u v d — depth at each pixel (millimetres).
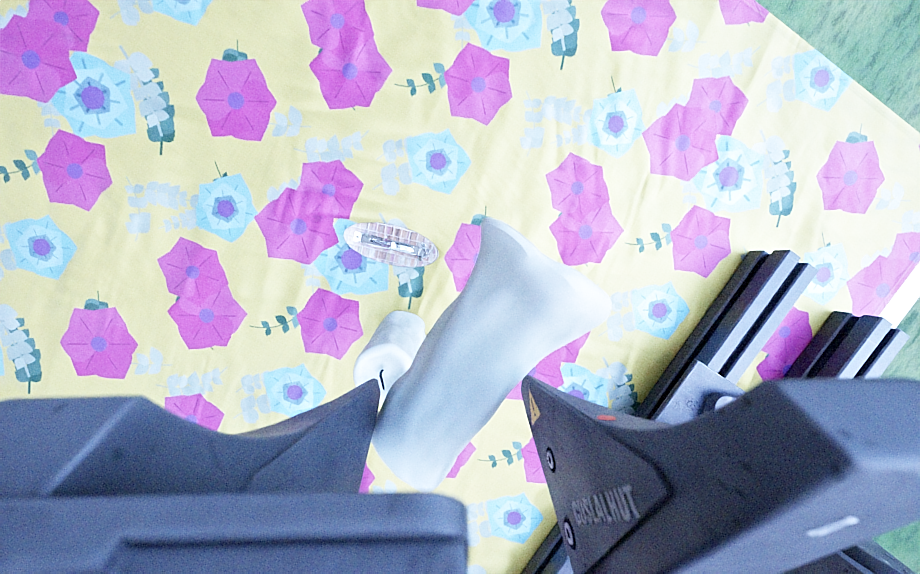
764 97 329
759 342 313
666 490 55
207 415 342
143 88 307
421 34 311
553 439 109
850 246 349
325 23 307
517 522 368
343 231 327
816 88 330
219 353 336
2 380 330
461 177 326
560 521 107
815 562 205
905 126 337
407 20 309
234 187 319
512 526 368
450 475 359
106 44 302
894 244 350
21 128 307
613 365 353
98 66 304
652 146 330
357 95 315
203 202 320
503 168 327
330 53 310
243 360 337
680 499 53
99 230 319
